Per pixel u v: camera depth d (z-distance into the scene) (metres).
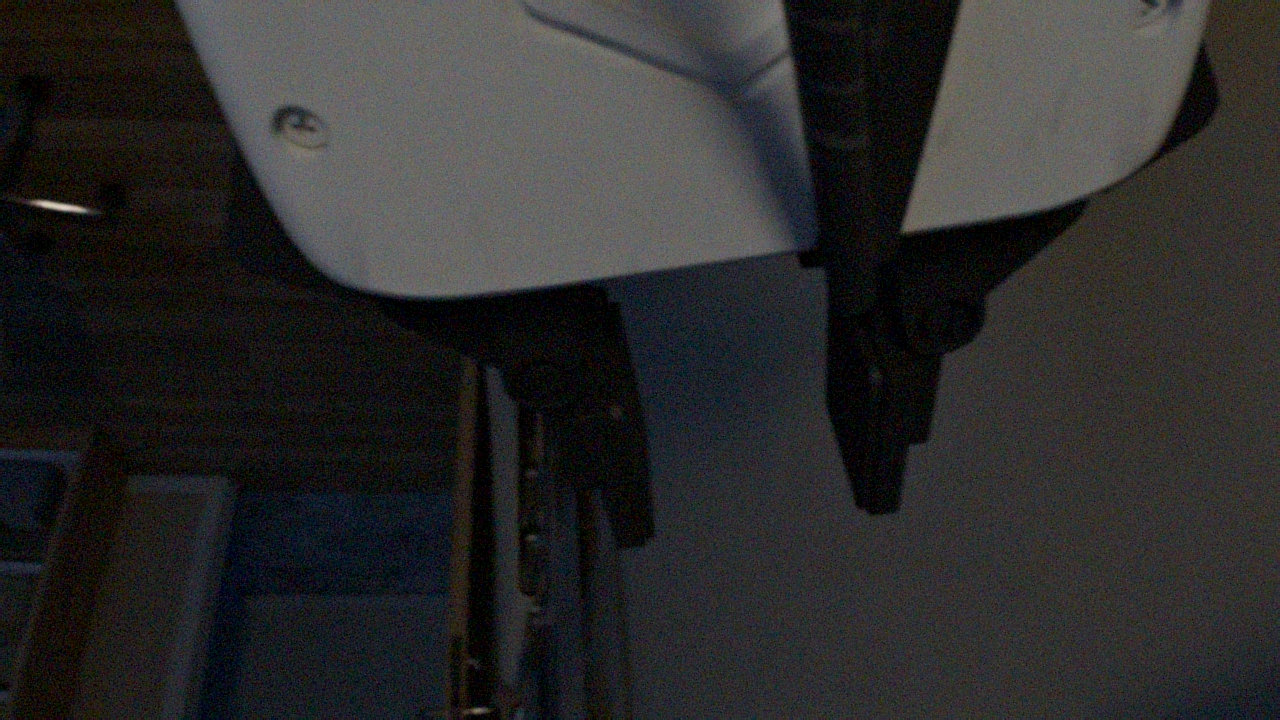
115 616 2.287
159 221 1.686
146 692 2.182
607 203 0.076
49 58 1.320
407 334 2.120
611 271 0.082
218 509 2.558
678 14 0.064
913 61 0.065
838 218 0.068
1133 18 0.068
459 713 1.498
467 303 0.109
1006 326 0.210
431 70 0.066
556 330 0.106
